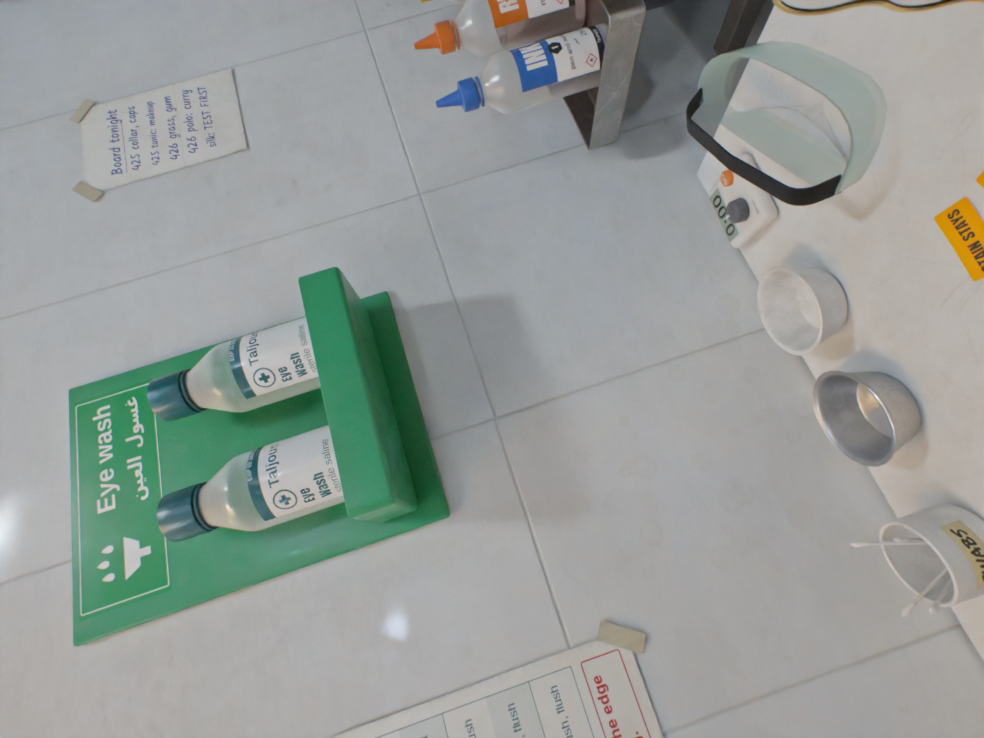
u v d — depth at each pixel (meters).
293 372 0.466
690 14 0.699
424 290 0.578
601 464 0.501
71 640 0.475
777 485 0.485
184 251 0.615
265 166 0.652
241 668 0.458
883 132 0.359
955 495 0.397
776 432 0.502
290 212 0.626
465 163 0.636
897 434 0.392
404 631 0.461
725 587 0.458
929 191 0.341
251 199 0.636
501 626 0.458
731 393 0.518
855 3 0.234
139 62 0.728
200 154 0.663
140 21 0.756
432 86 0.682
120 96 0.707
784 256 0.499
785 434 0.501
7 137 0.692
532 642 0.452
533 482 0.499
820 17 0.379
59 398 0.558
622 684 0.436
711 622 0.449
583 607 0.459
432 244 0.598
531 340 0.550
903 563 0.420
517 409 0.525
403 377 0.535
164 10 0.762
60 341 0.582
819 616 0.447
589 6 0.548
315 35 0.727
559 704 0.434
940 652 0.433
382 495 0.400
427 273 0.586
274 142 0.665
